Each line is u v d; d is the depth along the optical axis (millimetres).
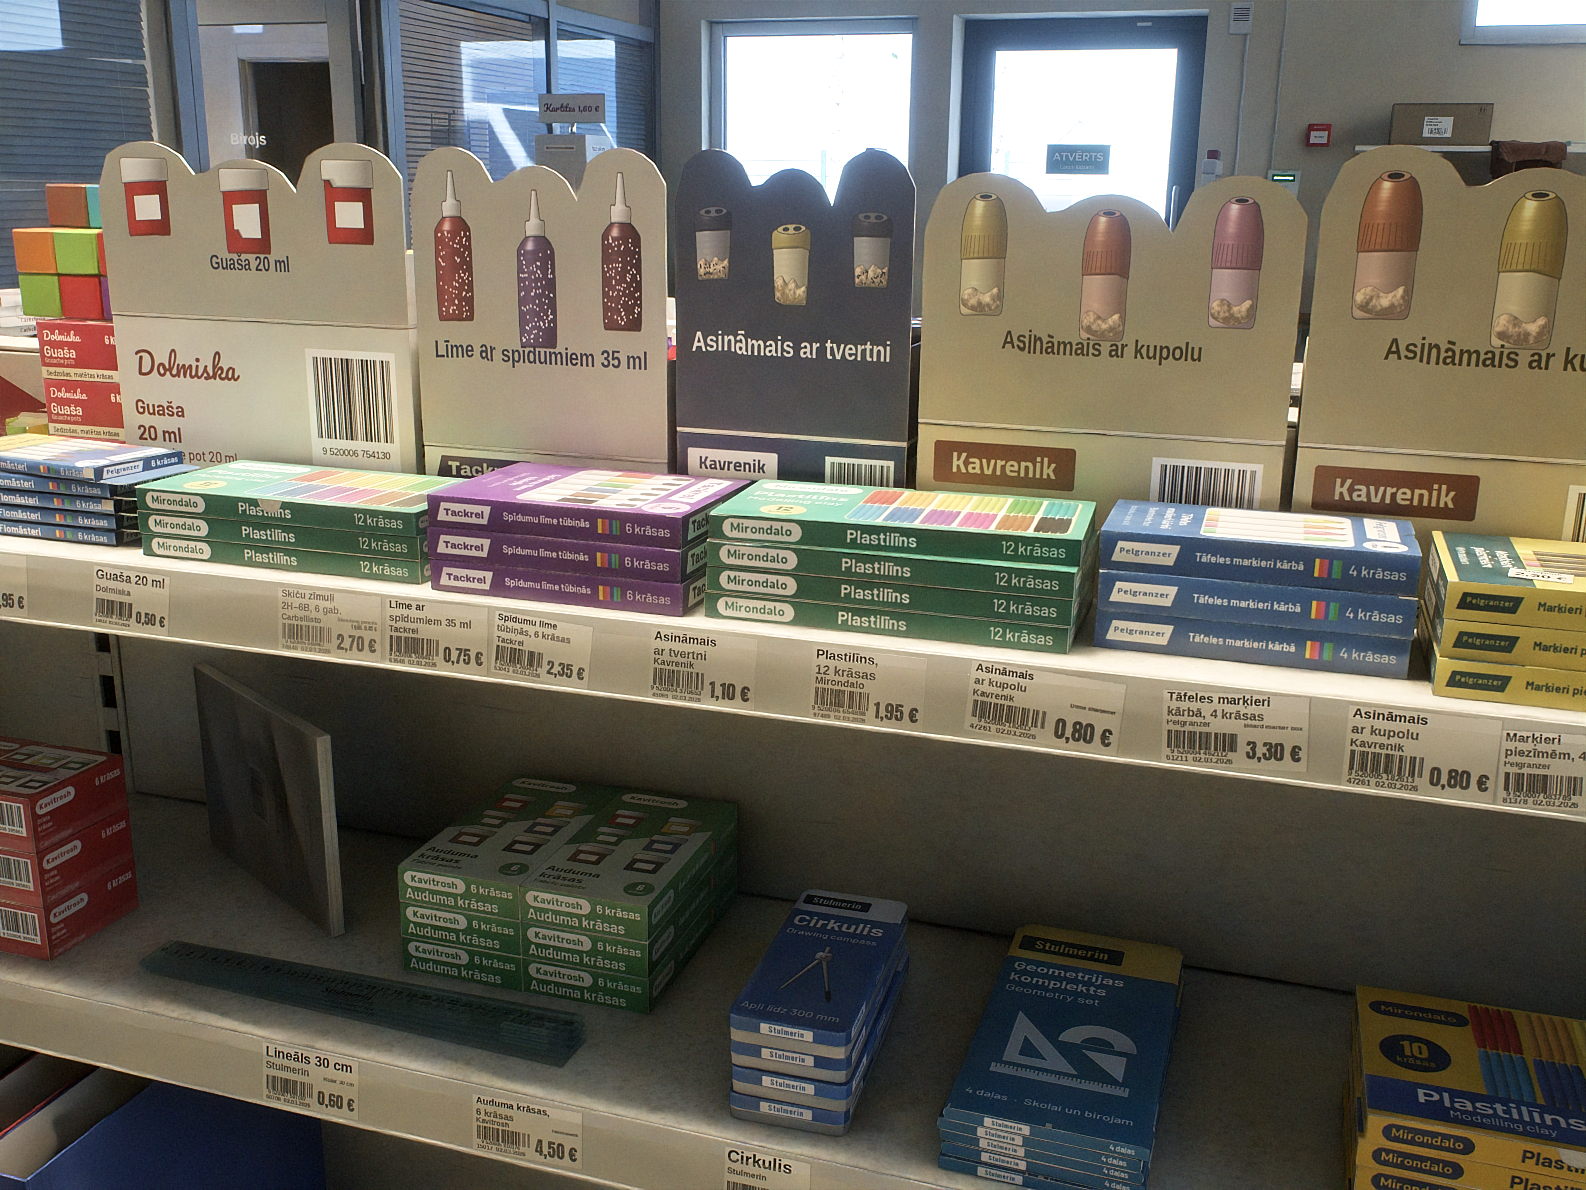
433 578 819
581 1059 910
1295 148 6020
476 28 6992
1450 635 665
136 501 917
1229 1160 824
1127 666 707
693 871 1017
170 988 983
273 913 1085
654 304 862
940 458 832
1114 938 999
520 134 6380
